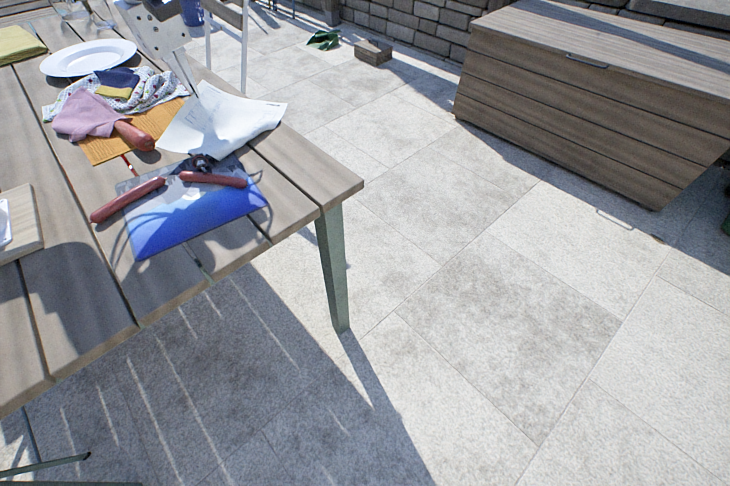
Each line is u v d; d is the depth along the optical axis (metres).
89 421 1.037
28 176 0.657
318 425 1.010
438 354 1.138
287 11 3.444
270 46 2.874
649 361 1.100
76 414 1.051
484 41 1.655
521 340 1.158
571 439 0.967
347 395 1.062
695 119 1.224
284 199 0.592
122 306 0.465
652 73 1.246
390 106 2.180
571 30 1.531
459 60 2.485
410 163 1.797
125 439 1.002
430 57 2.635
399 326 1.205
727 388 1.040
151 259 0.516
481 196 1.619
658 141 1.343
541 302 1.248
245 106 0.797
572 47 1.414
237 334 1.205
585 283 1.294
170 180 0.633
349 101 2.237
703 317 1.191
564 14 1.664
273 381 1.096
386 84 2.373
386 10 2.743
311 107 2.203
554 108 1.573
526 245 1.421
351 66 2.576
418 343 1.163
